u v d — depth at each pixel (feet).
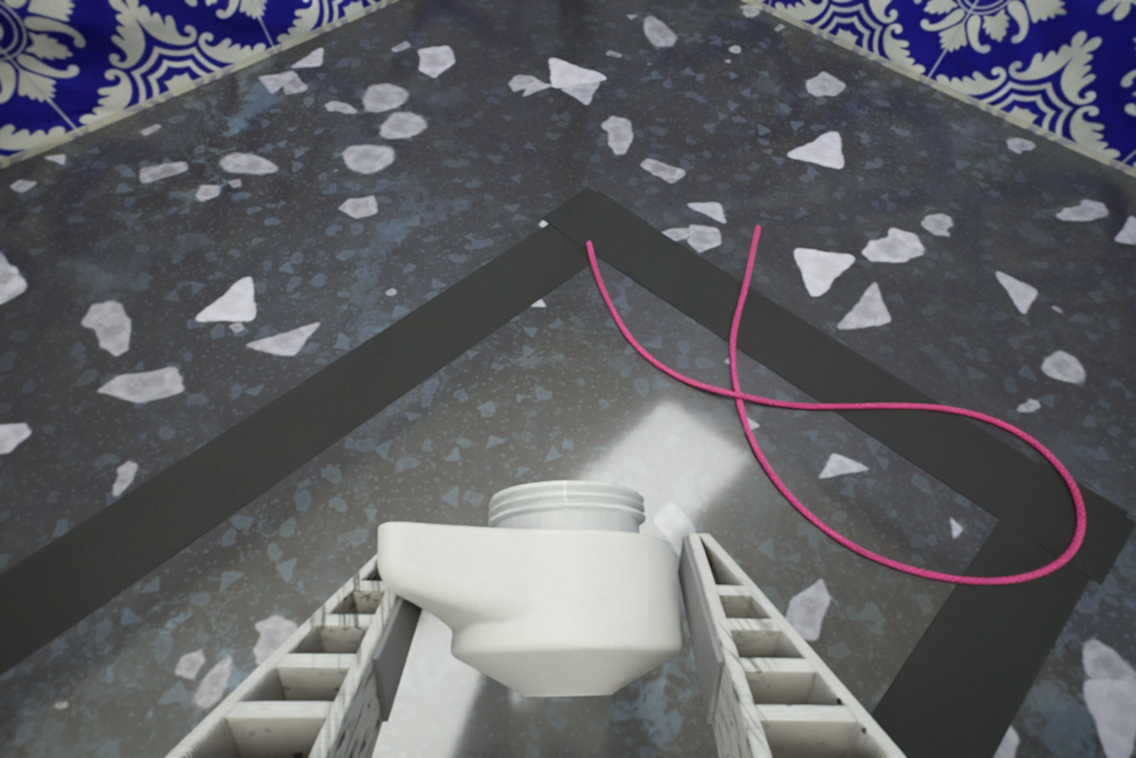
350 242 1.039
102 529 0.783
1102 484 0.867
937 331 0.990
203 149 1.138
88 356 0.909
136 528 0.785
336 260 1.018
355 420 0.872
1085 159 1.213
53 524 0.784
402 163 1.140
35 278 0.976
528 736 0.686
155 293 0.970
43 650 0.713
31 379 0.886
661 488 0.838
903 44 1.293
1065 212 1.137
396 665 0.343
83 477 0.816
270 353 0.923
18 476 0.814
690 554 0.402
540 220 1.081
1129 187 1.177
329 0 1.294
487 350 0.940
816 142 1.212
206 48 1.190
